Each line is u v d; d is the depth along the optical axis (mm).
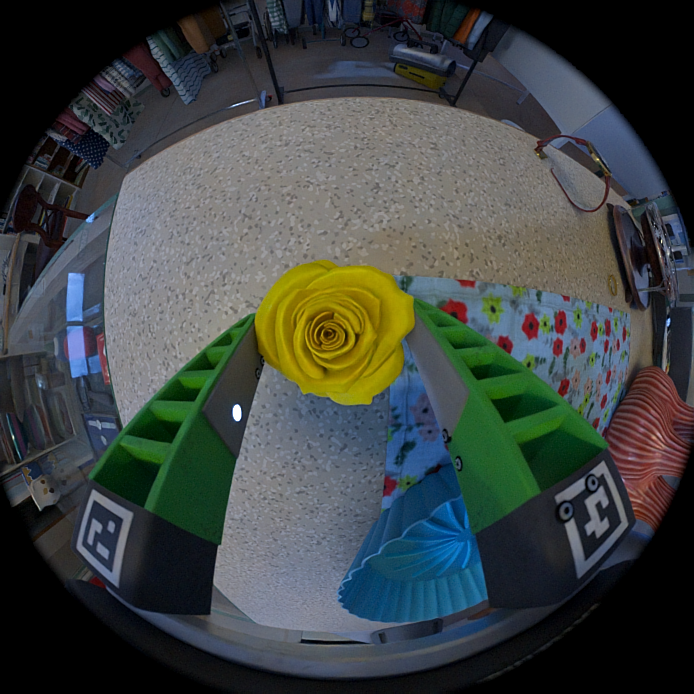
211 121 918
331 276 81
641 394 82
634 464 60
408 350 116
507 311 114
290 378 88
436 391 66
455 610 91
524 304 113
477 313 114
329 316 79
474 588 106
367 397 88
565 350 115
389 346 82
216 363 73
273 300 82
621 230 84
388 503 123
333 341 81
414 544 124
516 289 113
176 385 59
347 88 899
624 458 75
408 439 119
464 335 69
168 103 858
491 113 887
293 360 79
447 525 123
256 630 533
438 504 76
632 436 74
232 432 60
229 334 83
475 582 111
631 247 86
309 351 78
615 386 118
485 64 756
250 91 891
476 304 114
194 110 894
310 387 80
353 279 82
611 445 101
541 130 868
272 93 900
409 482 122
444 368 59
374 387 87
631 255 87
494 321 114
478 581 111
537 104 804
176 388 59
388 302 82
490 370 60
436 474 116
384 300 82
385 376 86
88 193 928
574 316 113
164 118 885
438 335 66
